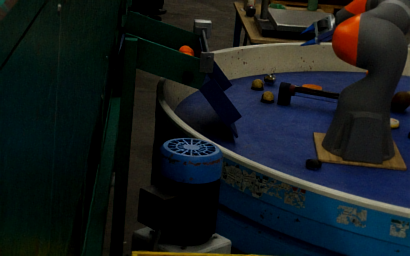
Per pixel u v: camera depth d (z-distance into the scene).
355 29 2.889
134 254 1.858
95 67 1.622
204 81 3.096
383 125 2.931
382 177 2.811
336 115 2.982
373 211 2.272
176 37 3.273
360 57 2.885
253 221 2.513
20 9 0.576
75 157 1.249
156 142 3.044
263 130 3.172
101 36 1.769
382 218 2.265
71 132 1.134
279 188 2.413
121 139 2.908
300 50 4.076
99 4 1.598
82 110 1.329
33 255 0.780
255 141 3.045
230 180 2.541
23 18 0.594
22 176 0.660
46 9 0.738
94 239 2.943
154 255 1.869
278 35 5.033
